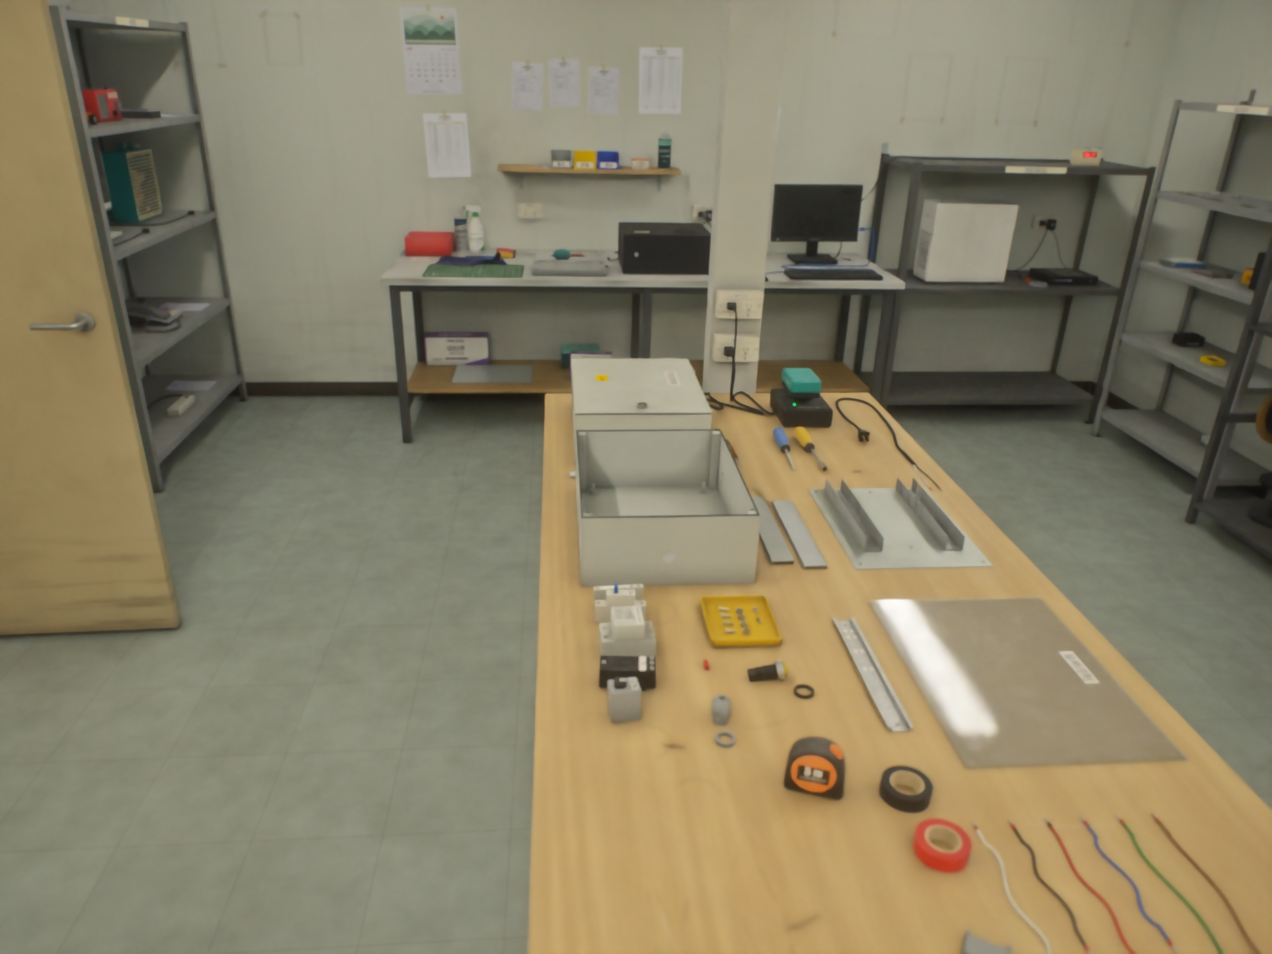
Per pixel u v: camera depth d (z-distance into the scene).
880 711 1.253
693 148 4.609
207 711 2.543
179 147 4.405
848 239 4.598
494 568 3.310
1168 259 4.255
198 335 4.783
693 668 1.344
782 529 1.764
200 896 1.981
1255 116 4.065
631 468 1.897
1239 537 3.516
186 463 4.093
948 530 1.758
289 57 4.286
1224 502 3.768
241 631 2.903
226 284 4.602
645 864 1.010
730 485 1.764
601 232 4.742
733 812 1.084
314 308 4.777
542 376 4.681
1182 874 1.017
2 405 2.544
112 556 2.769
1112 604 3.197
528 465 4.176
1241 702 2.706
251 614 2.993
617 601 1.427
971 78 4.585
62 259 2.407
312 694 2.623
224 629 2.910
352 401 4.902
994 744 1.208
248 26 4.219
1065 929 0.947
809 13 4.399
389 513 3.693
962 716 1.260
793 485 1.955
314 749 2.414
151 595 2.838
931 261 4.559
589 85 4.447
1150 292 4.799
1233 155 4.200
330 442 4.365
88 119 3.429
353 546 3.433
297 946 1.875
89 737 2.433
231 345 4.820
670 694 1.287
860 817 1.083
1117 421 4.529
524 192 4.627
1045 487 4.106
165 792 2.258
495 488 3.939
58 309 2.457
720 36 4.407
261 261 4.656
